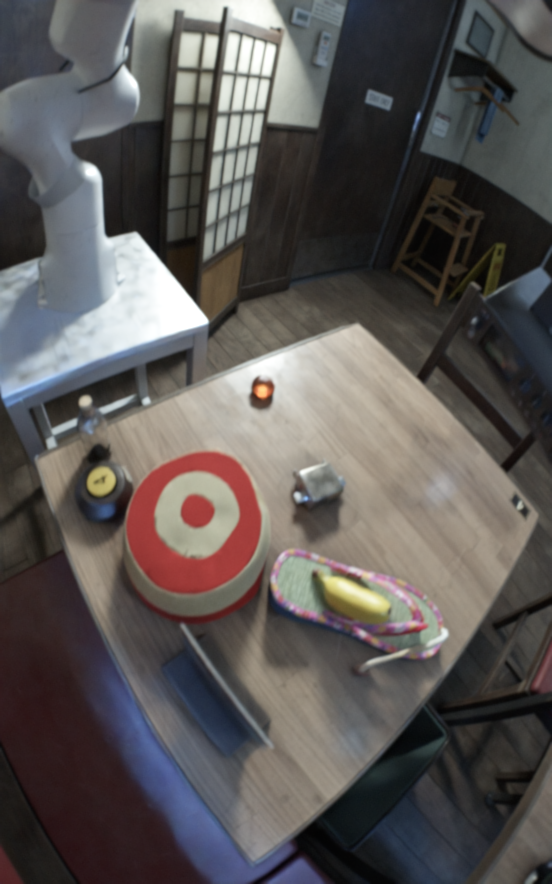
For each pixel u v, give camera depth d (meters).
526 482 1.613
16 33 0.530
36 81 0.312
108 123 0.433
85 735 0.462
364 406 0.642
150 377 1.549
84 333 0.576
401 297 2.443
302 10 0.931
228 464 0.433
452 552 0.497
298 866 0.382
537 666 0.658
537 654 0.698
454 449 0.625
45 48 0.624
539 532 1.437
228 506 0.404
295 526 0.482
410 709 0.357
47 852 0.311
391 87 1.522
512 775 0.726
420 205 2.385
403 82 1.528
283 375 0.649
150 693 0.329
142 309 0.638
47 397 0.528
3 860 0.229
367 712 0.351
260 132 1.249
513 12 0.169
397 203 2.219
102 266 0.598
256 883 0.361
